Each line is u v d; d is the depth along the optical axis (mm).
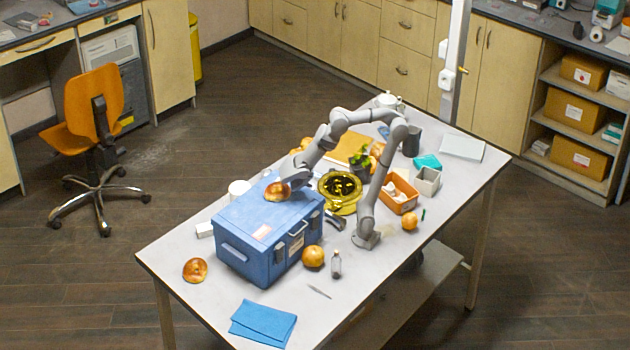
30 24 3777
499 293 3530
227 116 4912
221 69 5502
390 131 2250
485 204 3078
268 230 2272
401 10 4637
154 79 4582
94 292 3485
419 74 4730
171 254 2422
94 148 3721
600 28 3795
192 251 2436
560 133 4240
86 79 3381
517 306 3459
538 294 3530
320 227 2464
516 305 3464
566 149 4194
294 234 2278
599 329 3345
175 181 4266
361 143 3008
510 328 3340
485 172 2863
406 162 2913
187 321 3339
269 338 2117
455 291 3536
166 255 2417
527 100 4171
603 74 3905
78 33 4011
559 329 3340
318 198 2421
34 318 3337
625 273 3668
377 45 4921
